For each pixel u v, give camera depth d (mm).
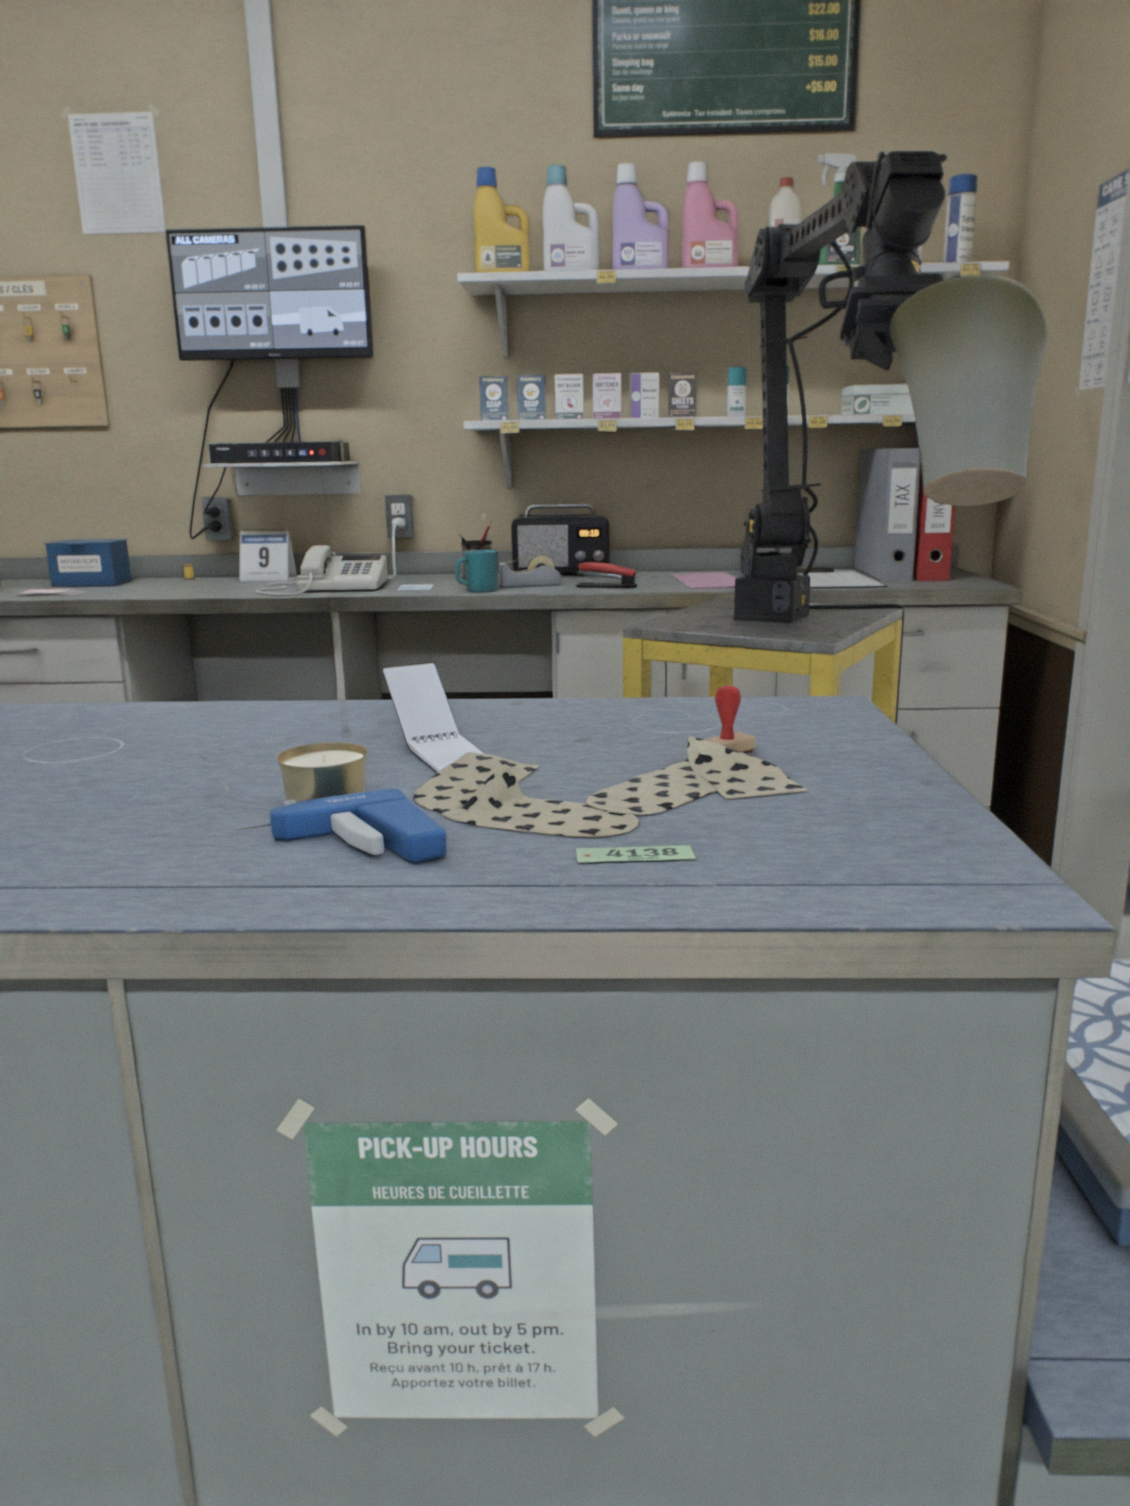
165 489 2906
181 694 2929
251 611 2509
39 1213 823
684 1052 769
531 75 2613
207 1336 850
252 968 709
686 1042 767
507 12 2578
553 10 2574
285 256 2630
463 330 2775
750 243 2699
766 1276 819
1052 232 2492
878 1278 816
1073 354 2387
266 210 2692
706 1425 859
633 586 2551
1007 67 2578
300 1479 886
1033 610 2602
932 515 2556
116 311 2788
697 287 2672
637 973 701
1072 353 2392
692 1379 847
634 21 2570
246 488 2895
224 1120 796
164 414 2853
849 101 2602
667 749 1106
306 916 721
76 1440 882
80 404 2839
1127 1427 801
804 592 1687
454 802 943
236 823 905
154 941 706
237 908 735
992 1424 850
